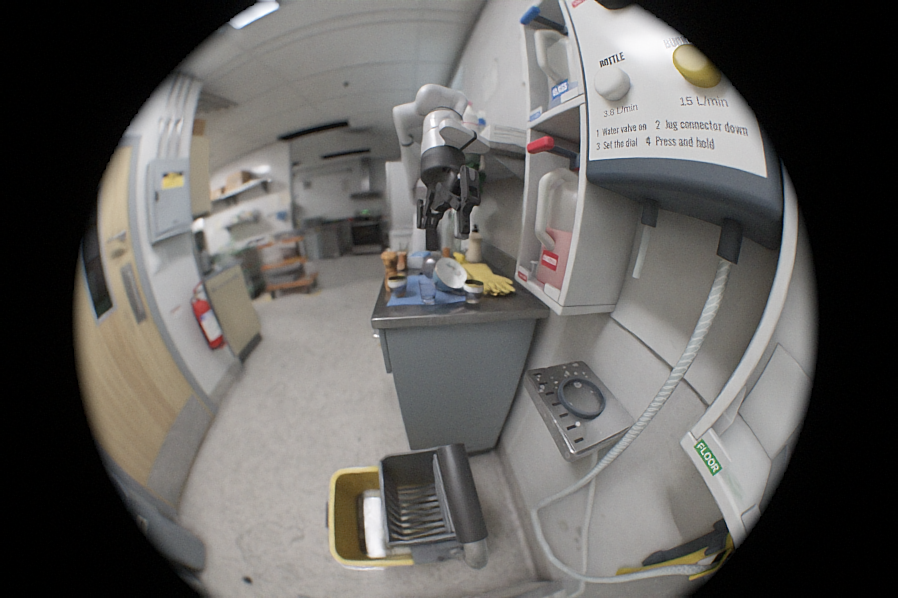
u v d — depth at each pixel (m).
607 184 0.175
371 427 1.142
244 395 1.178
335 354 1.726
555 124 0.242
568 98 0.167
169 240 0.552
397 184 3.017
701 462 0.067
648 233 0.179
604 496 0.292
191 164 0.549
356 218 4.674
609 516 0.254
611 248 0.262
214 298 1.150
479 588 0.391
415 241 0.982
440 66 1.038
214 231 2.383
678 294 0.192
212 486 0.499
